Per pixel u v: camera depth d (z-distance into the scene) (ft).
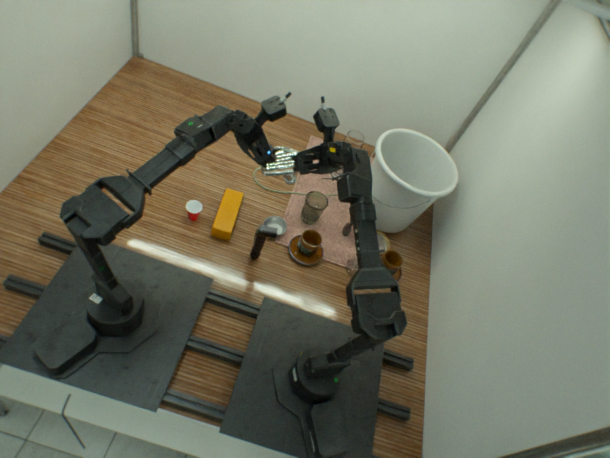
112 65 5.362
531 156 3.762
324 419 3.429
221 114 2.901
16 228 3.956
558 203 3.166
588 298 2.570
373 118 5.780
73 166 4.519
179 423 5.433
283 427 3.479
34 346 3.160
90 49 4.755
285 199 5.068
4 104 3.748
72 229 2.458
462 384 3.553
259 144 3.228
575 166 3.126
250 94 5.920
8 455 5.376
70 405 5.221
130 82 5.496
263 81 5.724
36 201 4.169
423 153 5.106
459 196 4.987
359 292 4.591
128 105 5.251
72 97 4.744
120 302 3.166
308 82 5.590
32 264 3.804
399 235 5.239
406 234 5.281
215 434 5.473
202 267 4.249
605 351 2.324
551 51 4.078
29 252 3.859
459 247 4.513
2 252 3.793
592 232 2.729
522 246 3.416
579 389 2.401
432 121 5.621
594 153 2.975
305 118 6.019
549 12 4.350
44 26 3.894
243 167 5.180
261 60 5.501
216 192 4.844
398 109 5.598
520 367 2.938
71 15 4.217
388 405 3.863
